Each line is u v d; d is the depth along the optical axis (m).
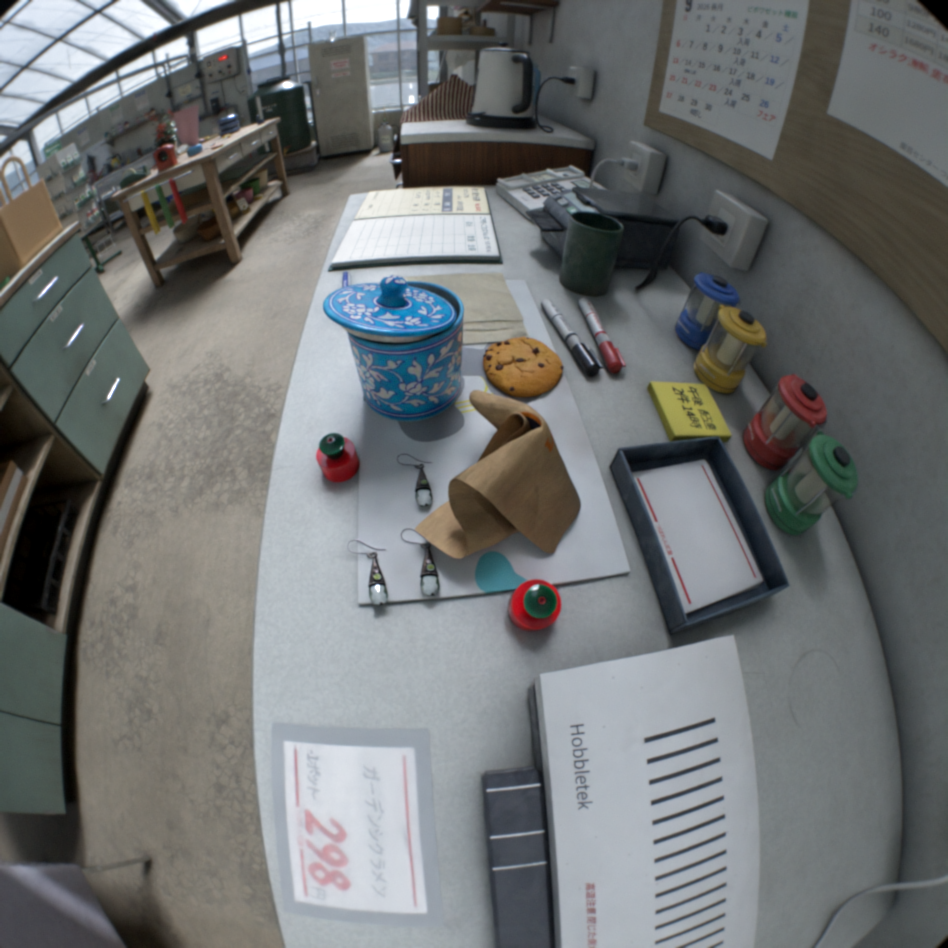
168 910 0.432
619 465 0.329
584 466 0.344
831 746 0.201
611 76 0.536
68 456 0.920
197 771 0.709
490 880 0.158
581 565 0.296
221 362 1.498
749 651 0.258
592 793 0.160
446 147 0.710
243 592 0.989
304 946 0.133
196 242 1.969
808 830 0.162
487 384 0.395
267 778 0.208
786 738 0.214
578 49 0.600
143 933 0.339
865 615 0.262
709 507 0.321
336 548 0.305
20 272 0.559
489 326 0.442
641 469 0.346
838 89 0.134
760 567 0.293
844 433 0.310
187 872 0.531
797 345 0.360
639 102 0.495
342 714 0.239
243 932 0.456
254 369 1.463
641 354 0.438
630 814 0.146
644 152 0.498
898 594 0.234
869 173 0.163
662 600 0.278
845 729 0.206
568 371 0.415
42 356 0.727
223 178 1.974
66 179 1.491
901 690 0.204
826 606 0.272
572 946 0.112
